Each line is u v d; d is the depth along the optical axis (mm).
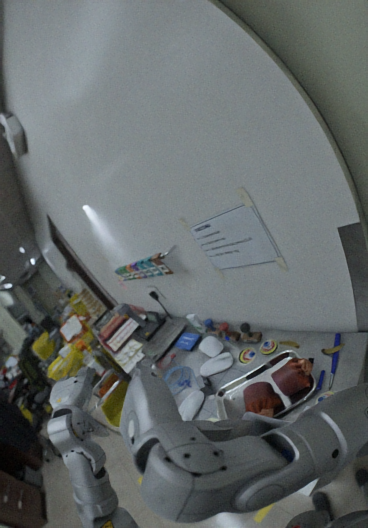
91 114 436
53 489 925
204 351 667
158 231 627
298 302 446
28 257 6954
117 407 1442
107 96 363
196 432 111
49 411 2291
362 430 77
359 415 88
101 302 2825
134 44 230
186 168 402
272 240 386
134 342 1064
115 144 472
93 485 136
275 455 82
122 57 263
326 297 378
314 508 325
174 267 715
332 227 282
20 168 1390
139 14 172
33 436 1223
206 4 129
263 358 508
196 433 109
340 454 71
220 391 479
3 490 542
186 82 258
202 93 261
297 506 379
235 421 165
